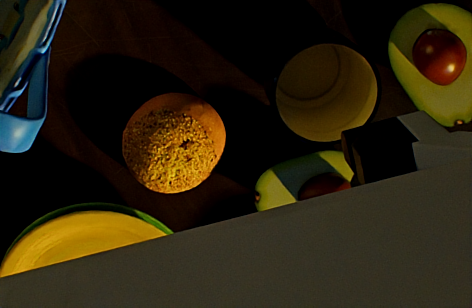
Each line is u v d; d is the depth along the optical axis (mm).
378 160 142
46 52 547
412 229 93
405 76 657
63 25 648
